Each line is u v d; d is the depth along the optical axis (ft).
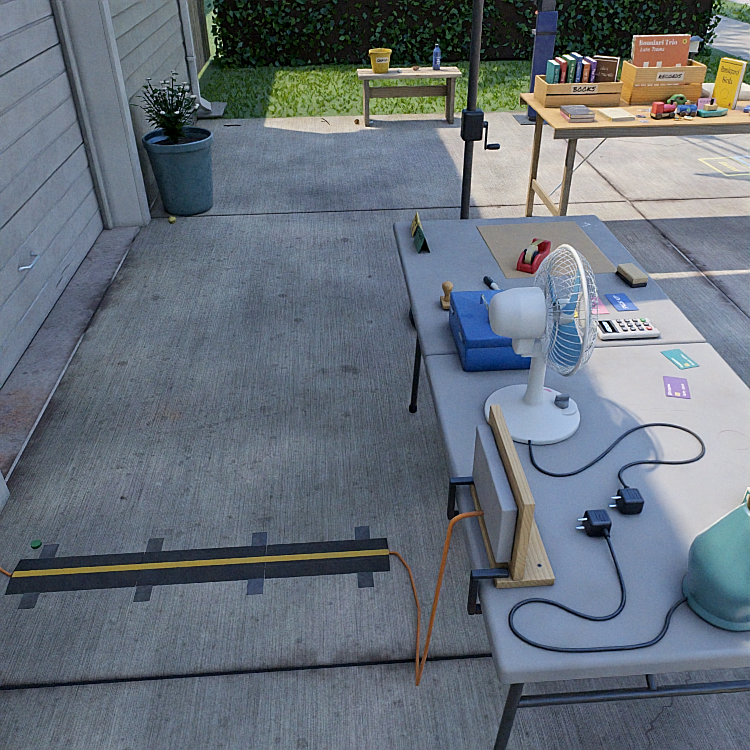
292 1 27.249
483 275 7.160
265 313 11.547
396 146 19.181
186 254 13.493
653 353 5.915
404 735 5.719
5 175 10.204
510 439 3.994
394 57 28.456
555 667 3.541
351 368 10.176
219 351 10.593
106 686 6.101
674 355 5.877
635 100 12.822
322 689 6.058
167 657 6.328
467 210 10.289
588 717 5.828
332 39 28.093
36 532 7.595
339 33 27.989
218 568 7.127
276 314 11.516
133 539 7.499
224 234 14.277
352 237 14.088
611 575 3.993
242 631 6.545
